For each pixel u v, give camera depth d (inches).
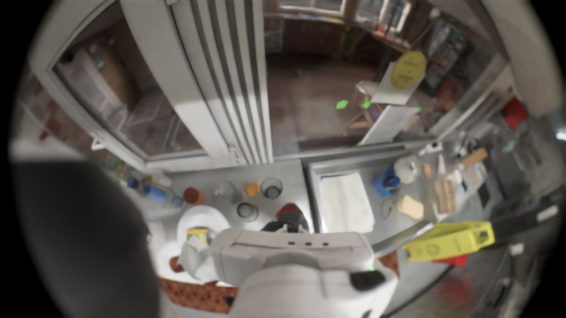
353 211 26.43
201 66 10.74
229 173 28.40
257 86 14.67
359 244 5.88
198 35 8.31
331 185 29.00
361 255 4.98
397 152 30.26
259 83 13.66
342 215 26.01
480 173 31.22
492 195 55.61
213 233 22.00
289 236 7.01
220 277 4.71
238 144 22.92
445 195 23.43
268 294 2.47
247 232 7.14
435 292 25.21
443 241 28.80
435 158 32.95
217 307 31.70
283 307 2.05
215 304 32.25
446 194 23.19
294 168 29.90
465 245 20.91
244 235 6.79
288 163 30.38
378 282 2.82
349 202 27.34
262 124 20.24
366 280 3.04
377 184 28.19
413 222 25.47
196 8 6.58
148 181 24.59
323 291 2.63
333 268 4.58
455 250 23.89
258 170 29.19
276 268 3.46
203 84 12.43
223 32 8.54
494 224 29.14
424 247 35.60
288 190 27.55
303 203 26.44
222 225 22.19
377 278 2.99
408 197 26.84
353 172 31.43
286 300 2.26
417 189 28.89
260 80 13.35
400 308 30.65
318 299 2.35
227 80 13.24
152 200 23.38
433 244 32.28
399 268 41.13
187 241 18.46
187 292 32.56
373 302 2.45
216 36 9.14
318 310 2.01
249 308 2.08
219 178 27.69
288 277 3.05
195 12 6.83
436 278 34.90
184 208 23.80
